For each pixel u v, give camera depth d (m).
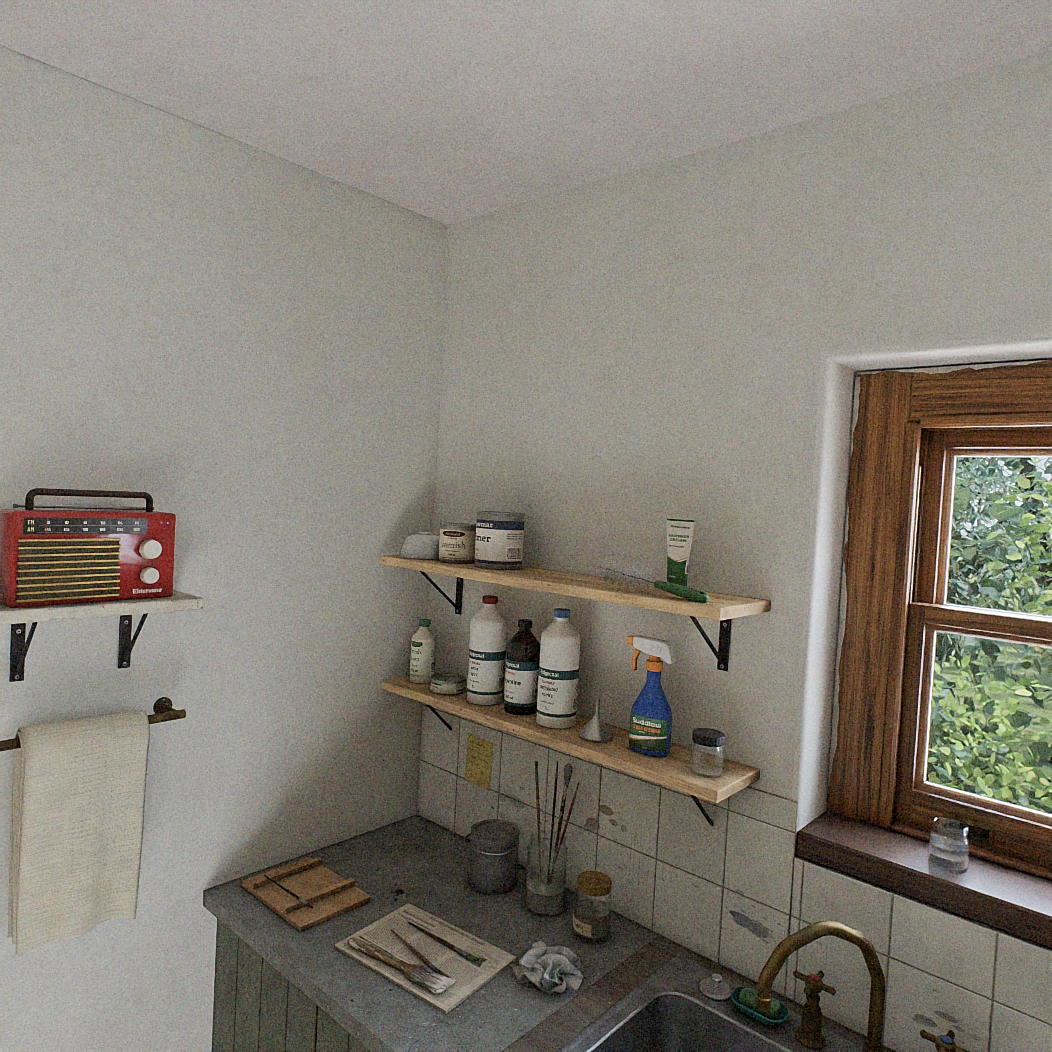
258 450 1.679
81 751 1.346
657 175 1.607
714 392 1.511
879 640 1.421
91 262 1.410
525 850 1.820
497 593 1.905
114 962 1.519
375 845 1.891
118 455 1.466
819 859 1.355
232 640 1.661
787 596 1.406
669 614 1.574
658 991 1.385
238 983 1.600
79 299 1.399
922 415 1.374
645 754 1.475
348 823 1.922
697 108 1.373
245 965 1.581
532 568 1.784
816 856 1.358
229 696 1.664
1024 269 1.165
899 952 1.264
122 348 1.459
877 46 1.164
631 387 1.643
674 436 1.571
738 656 1.470
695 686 1.532
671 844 1.554
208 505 1.603
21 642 1.359
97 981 1.497
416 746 2.076
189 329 1.551
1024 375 1.273
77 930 1.345
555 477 1.783
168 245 1.510
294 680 1.782
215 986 1.667
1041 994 1.132
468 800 1.952
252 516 1.678
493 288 1.928
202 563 1.601
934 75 1.231
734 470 1.481
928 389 1.370
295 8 1.144
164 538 1.434
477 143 1.555
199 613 1.602
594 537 1.705
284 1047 1.477
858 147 1.332
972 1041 1.191
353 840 1.911
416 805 2.089
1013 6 1.055
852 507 1.457
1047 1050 1.126
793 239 1.408
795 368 1.401
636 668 1.514
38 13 1.191
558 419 1.779
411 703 2.053
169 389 1.529
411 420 1.993
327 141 1.582
